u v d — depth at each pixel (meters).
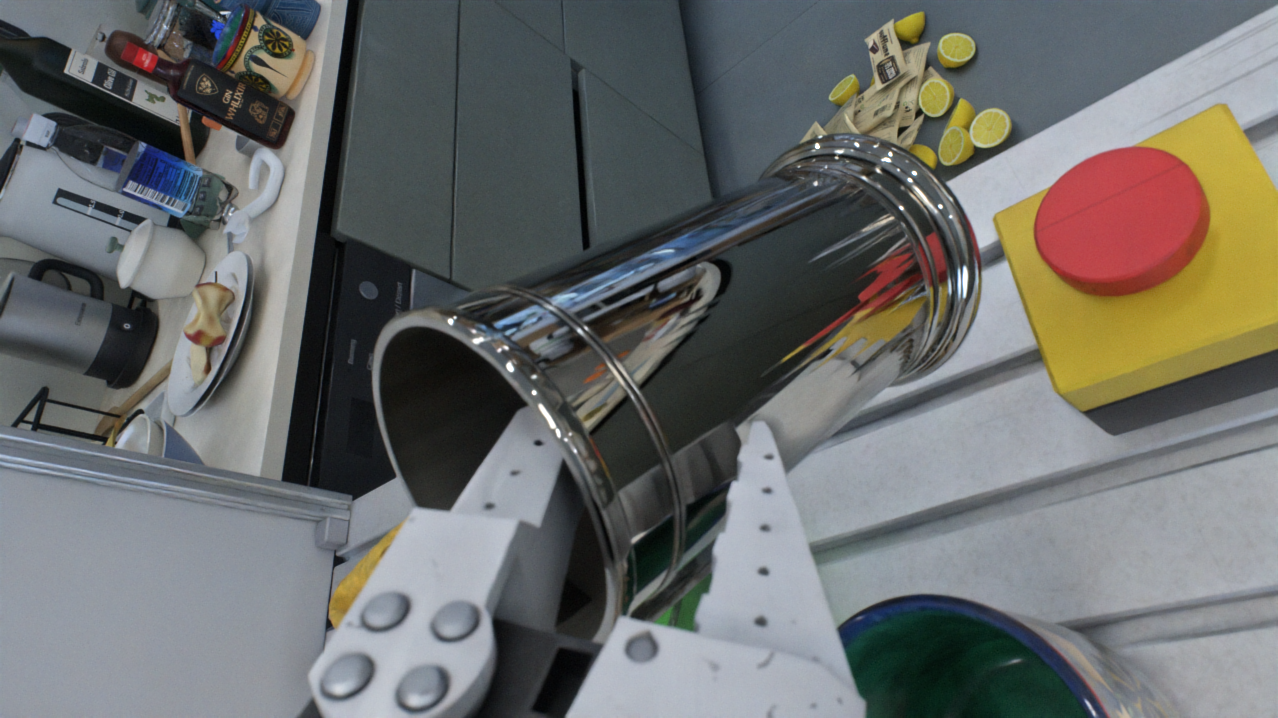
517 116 1.256
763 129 1.758
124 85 1.223
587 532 0.205
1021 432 0.294
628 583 0.143
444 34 1.203
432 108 1.113
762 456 0.149
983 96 1.397
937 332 0.227
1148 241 0.209
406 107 1.074
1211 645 0.238
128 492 0.543
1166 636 0.256
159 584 0.536
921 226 0.216
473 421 0.204
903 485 0.320
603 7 1.638
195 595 0.549
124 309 1.126
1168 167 0.211
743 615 0.115
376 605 0.105
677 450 0.150
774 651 0.102
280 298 0.821
